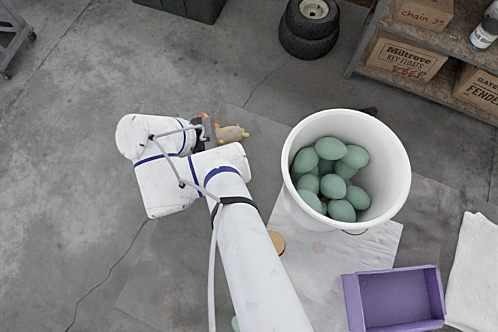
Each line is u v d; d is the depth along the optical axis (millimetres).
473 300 823
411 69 1869
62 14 2269
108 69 2090
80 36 2190
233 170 661
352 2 2329
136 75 2075
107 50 2146
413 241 890
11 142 1893
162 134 672
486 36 1482
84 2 2310
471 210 923
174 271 853
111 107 1987
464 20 1647
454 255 876
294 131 713
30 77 2066
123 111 1978
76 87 2037
